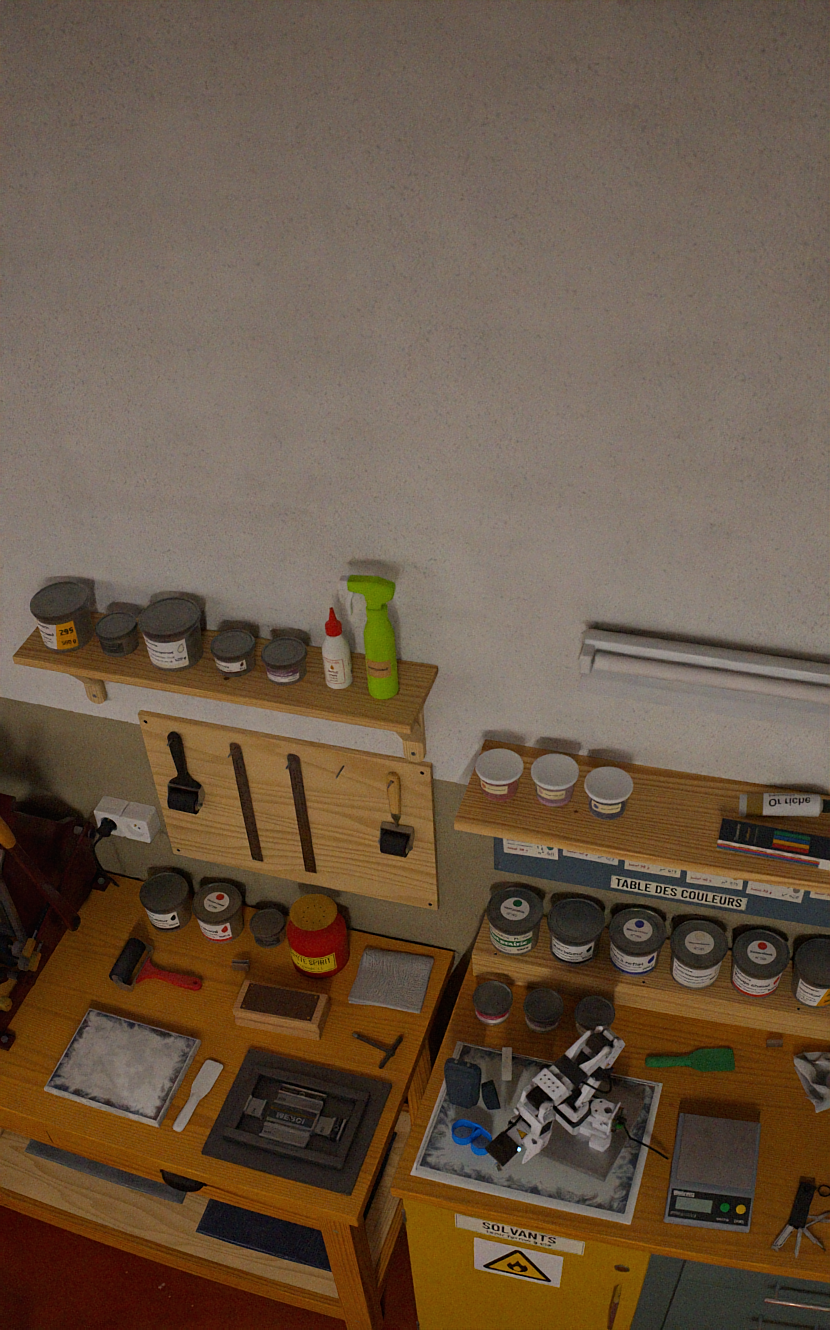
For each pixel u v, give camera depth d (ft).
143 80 5.201
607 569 6.103
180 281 5.819
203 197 5.498
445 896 8.054
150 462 6.572
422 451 6.013
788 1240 6.134
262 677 6.828
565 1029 7.402
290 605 6.897
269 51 4.958
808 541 5.644
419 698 6.616
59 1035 7.908
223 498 6.573
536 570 6.241
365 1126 7.260
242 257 5.640
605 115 4.722
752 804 6.477
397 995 8.055
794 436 5.343
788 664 5.858
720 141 4.638
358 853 7.973
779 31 4.278
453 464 6.005
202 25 4.959
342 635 6.579
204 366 6.086
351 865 8.072
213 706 7.606
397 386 5.829
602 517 5.927
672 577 6.011
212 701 7.581
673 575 6.002
